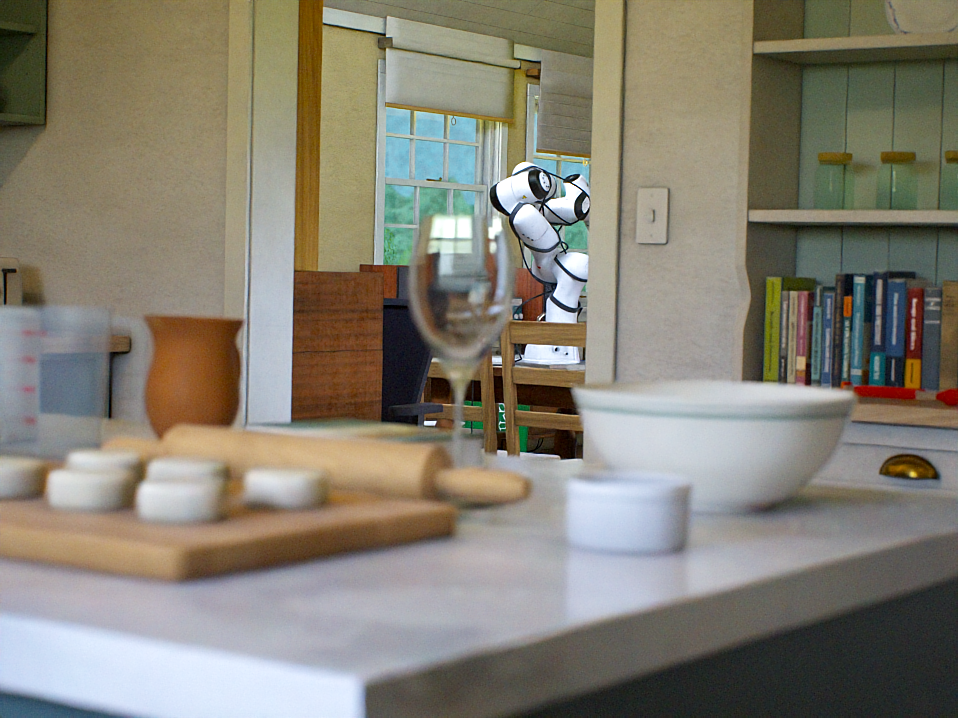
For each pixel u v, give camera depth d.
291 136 4.797
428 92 10.728
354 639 1.012
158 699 0.989
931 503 1.686
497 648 1.007
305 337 5.020
